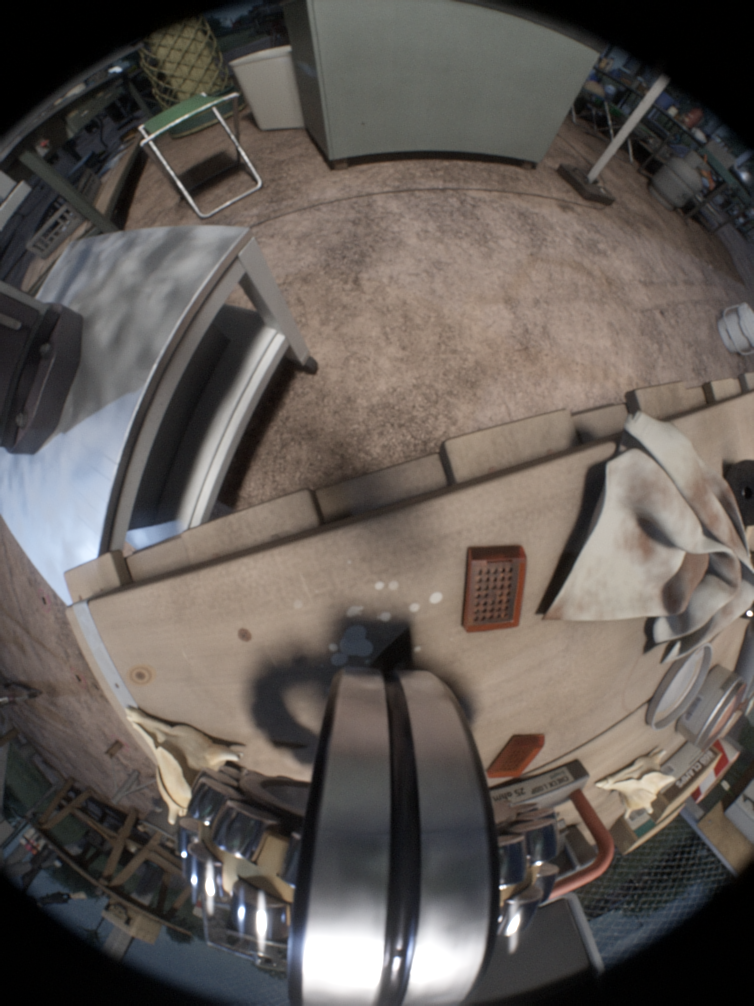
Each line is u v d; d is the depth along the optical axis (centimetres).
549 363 64.9
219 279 23.5
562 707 13.5
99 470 23.1
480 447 16.4
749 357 59.7
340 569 12.9
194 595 13.1
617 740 13.9
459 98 25.4
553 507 12.6
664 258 58.5
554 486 12.6
